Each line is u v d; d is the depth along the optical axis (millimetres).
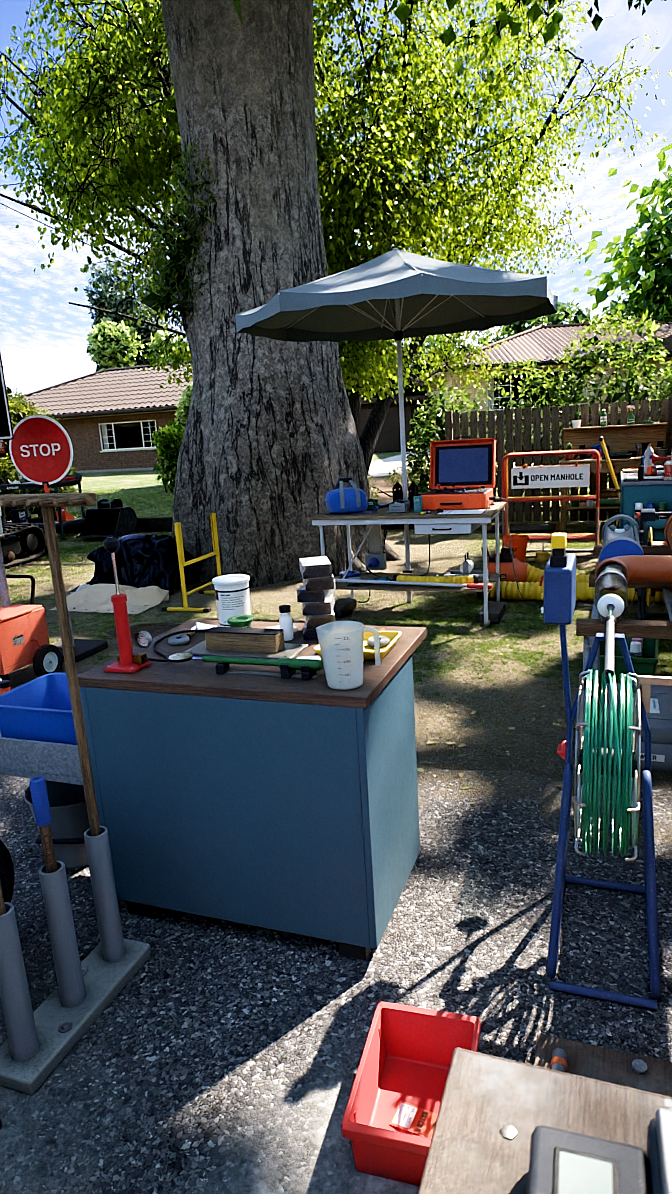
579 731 1916
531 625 5103
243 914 2121
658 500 5797
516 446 9572
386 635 2280
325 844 1969
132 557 6966
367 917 1978
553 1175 536
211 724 2004
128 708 2089
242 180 6684
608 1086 650
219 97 6552
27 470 4894
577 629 2766
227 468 6936
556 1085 654
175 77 6824
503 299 5732
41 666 4535
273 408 6994
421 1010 1687
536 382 10619
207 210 6839
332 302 4541
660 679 2159
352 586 5484
